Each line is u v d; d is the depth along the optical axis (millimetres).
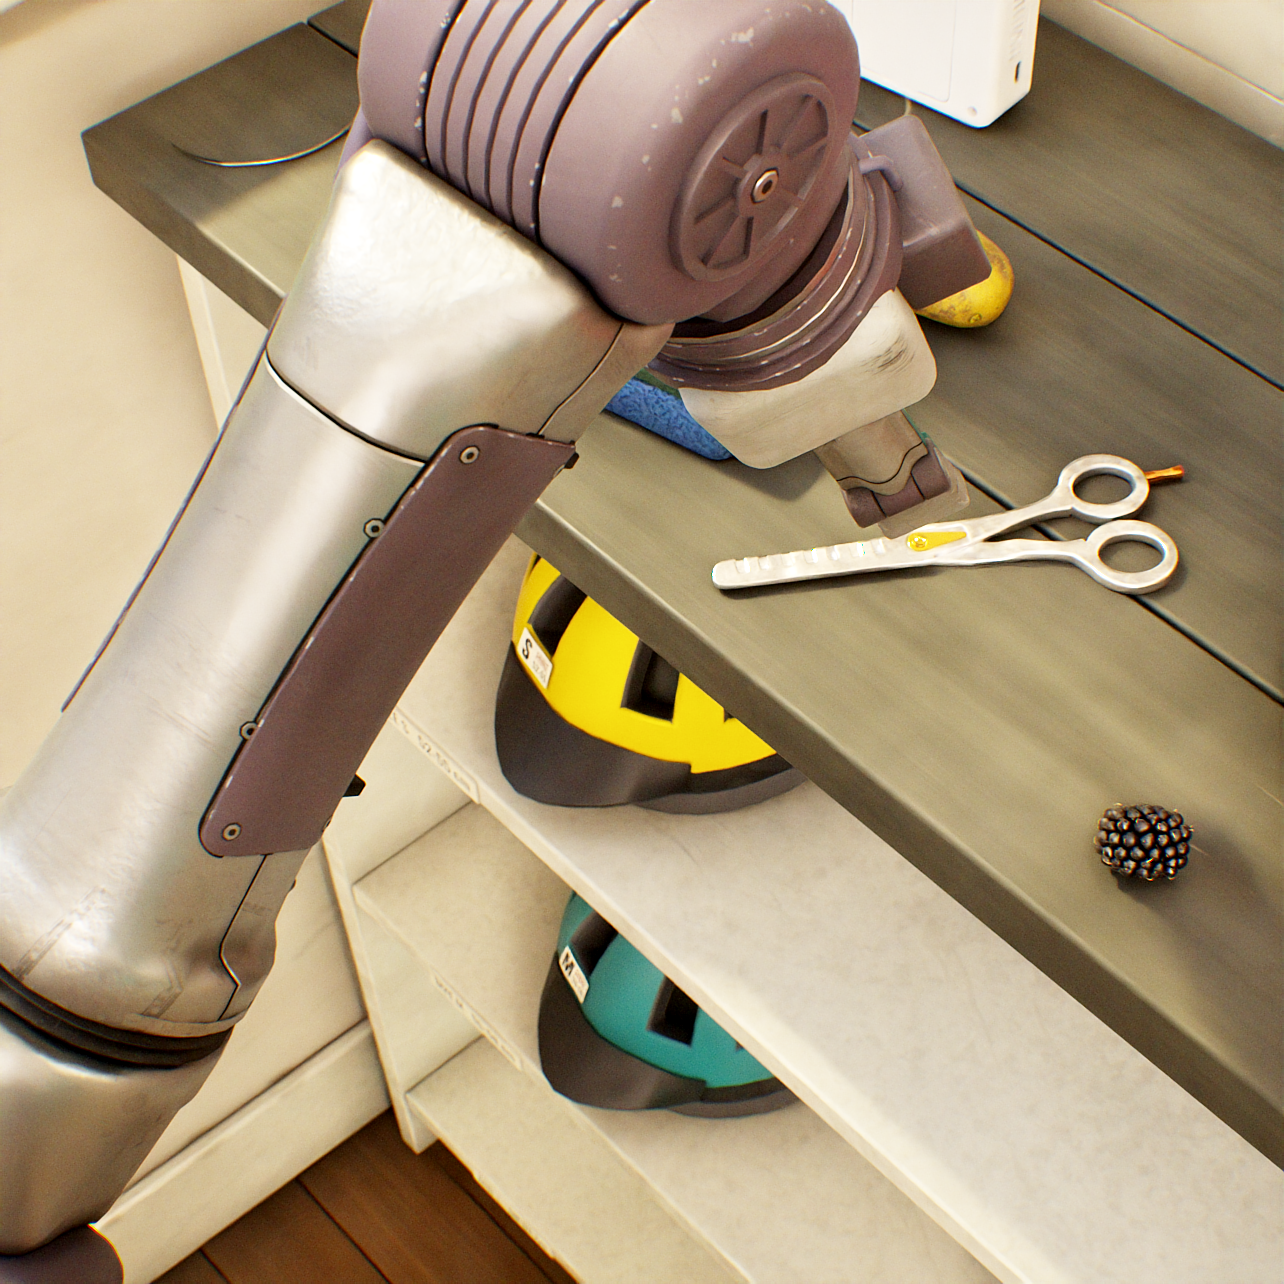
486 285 389
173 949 429
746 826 1037
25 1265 437
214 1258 1584
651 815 1042
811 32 380
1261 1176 910
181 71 968
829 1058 955
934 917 1001
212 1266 1581
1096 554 735
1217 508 753
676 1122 1238
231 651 409
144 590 423
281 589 405
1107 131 892
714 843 1031
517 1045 1274
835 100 402
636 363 418
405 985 1471
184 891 424
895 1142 928
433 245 394
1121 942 642
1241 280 830
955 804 676
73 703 430
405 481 399
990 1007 969
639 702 1016
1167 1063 640
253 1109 1532
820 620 726
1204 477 763
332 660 413
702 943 996
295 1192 1618
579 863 1026
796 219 419
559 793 1017
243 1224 1602
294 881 475
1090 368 800
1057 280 832
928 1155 923
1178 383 794
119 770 418
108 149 904
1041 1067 949
